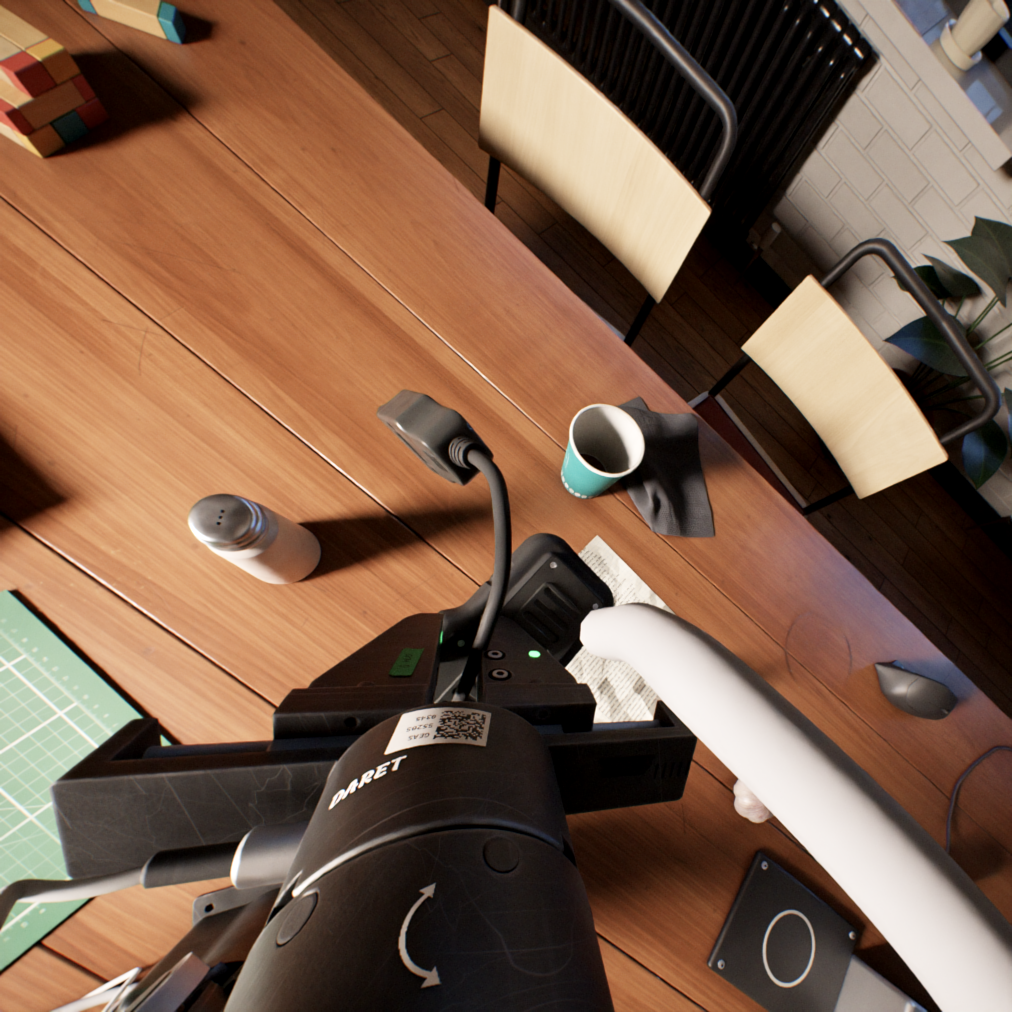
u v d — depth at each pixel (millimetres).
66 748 302
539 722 125
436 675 172
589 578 229
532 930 59
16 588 312
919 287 643
